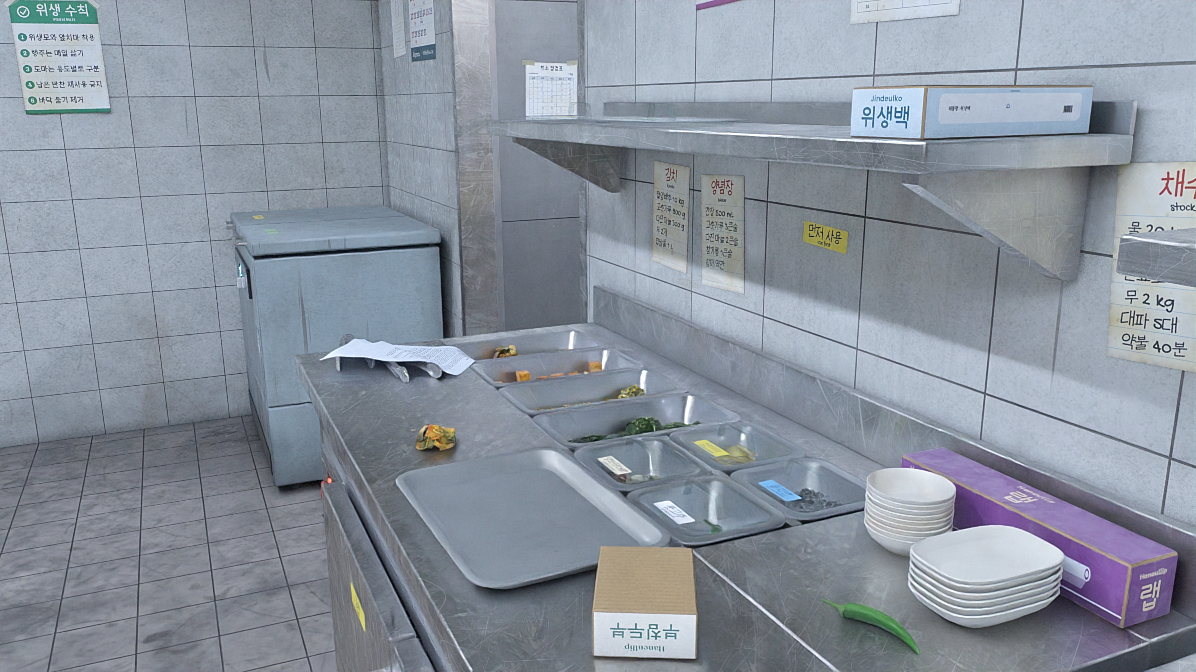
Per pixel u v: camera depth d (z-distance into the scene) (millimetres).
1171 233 702
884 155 920
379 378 1836
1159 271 676
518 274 3715
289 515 3241
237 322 4177
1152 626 954
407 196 4006
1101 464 1069
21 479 3575
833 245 1458
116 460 3757
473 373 1864
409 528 1189
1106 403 1054
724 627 959
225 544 3032
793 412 1565
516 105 3562
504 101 3540
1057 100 969
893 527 1085
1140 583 944
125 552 2984
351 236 3291
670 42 1849
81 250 3865
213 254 4075
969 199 969
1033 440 1152
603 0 2098
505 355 2064
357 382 1811
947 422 1280
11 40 3612
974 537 1024
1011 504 1073
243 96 3986
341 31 4088
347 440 1501
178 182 3957
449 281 3537
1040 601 957
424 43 3493
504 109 3547
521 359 1950
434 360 1955
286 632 2524
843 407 1444
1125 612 945
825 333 1502
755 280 1667
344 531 1574
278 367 3282
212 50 3900
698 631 953
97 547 3020
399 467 1388
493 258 3381
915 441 1308
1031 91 949
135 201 3907
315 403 1762
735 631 952
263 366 3264
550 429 1533
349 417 1610
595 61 2170
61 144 3755
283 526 3157
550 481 1324
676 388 1755
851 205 1412
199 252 4050
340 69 4120
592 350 2015
